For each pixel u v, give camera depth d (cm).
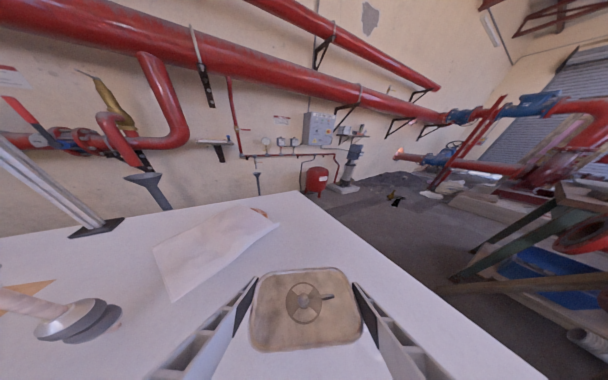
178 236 29.1
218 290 20.1
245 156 135.7
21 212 95.5
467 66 236.9
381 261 26.3
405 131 260.5
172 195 134.3
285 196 52.5
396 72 153.0
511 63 302.4
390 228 133.4
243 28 95.4
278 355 14.4
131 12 59.6
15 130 77.5
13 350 13.9
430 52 182.8
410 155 274.4
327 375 13.3
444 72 218.0
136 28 61.5
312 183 176.5
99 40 61.4
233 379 12.9
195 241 27.8
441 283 83.2
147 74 73.2
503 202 165.4
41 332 11.0
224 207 42.6
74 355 13.8
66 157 91.2
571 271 71.3
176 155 118.0
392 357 5.6
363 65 150.2
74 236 27.6
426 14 150.9
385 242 114.6
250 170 157.7
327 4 108.7
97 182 104.7
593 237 35.7
